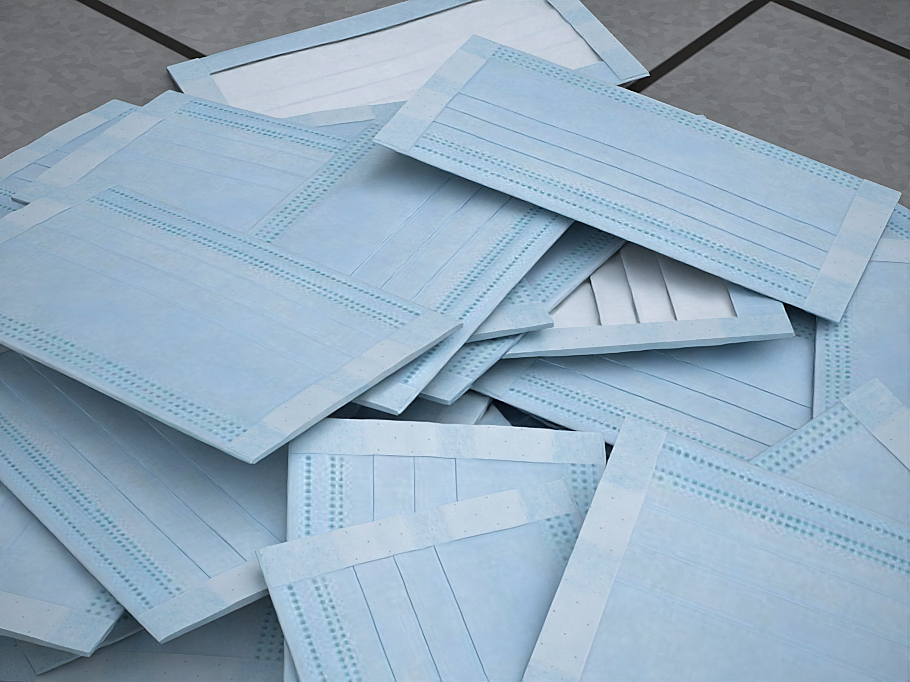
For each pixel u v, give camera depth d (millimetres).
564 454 670
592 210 760
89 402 711
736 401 717
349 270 734
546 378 728
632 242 789
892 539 637
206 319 700
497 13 937
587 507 659
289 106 886
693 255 751
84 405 709
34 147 849
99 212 768
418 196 775
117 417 703
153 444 690
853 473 665
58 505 665
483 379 728
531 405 717
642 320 736
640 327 731
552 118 804
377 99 893
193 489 670
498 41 920
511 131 793
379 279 729
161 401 663
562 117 806
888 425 674
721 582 626
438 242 749
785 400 719
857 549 635
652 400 718
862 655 619
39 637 624
